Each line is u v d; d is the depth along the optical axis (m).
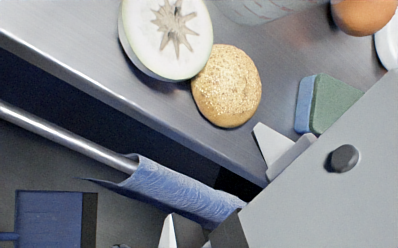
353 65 0.481
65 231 1.106
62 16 0.279
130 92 0.314
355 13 0.403
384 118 0.075
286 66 0.414
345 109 0.431
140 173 0.368
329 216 0.075
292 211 0.082
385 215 0.066
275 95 0.408
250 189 1.239
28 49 0.269
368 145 0.075
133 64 0.313
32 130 0.318
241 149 0.387
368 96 0.081
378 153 0.073
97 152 0.347
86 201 1.132
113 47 0.303
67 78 0.300
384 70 0.521
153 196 0.398
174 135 0.355
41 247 1.072
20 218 1.035
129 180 0.371
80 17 0.286
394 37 0.486
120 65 0.307
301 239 0.077
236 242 0.090
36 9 0.269
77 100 0.915
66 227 1.107
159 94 0.329
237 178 1.467
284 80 0.414
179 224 0.154
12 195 1.022
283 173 0.089
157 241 1.288
